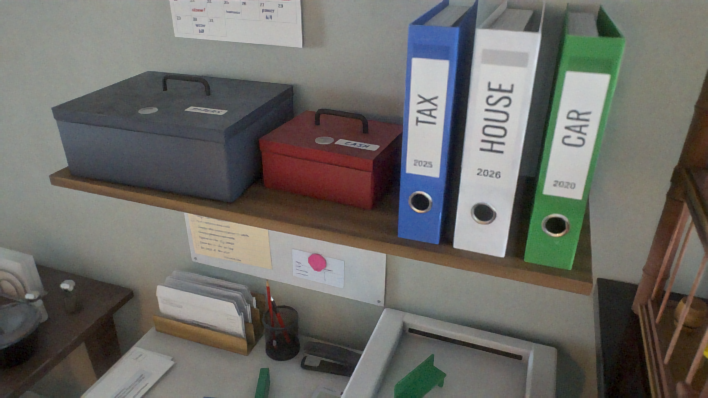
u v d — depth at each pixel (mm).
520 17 745
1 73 1296
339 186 836
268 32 988
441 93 650
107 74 1181
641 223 915
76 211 1430
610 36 645
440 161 691
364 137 870
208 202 856
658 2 766
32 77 1266
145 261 1422
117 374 1176
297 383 1170
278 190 894
